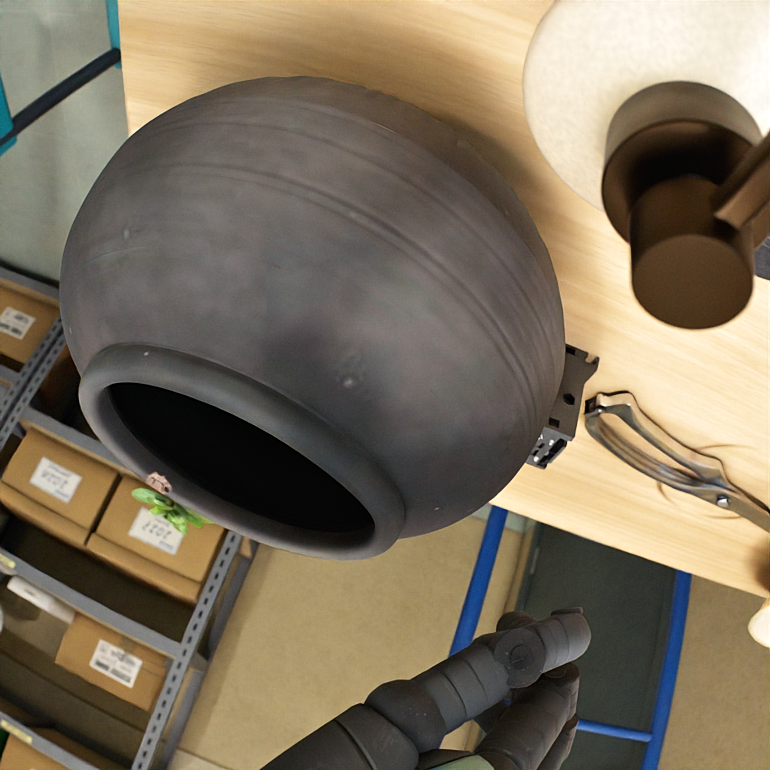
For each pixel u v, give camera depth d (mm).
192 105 173
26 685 1592
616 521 518
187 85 273
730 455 390
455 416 181
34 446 1624
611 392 378
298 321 158
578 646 164
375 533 212
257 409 164
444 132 183
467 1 204
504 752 139
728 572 539
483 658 151
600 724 710
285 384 167
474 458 196
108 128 1264
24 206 1611
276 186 153
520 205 199
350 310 158
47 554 1826
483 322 174
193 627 1458
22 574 1406
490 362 179
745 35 81
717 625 856
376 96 181
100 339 181
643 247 78
